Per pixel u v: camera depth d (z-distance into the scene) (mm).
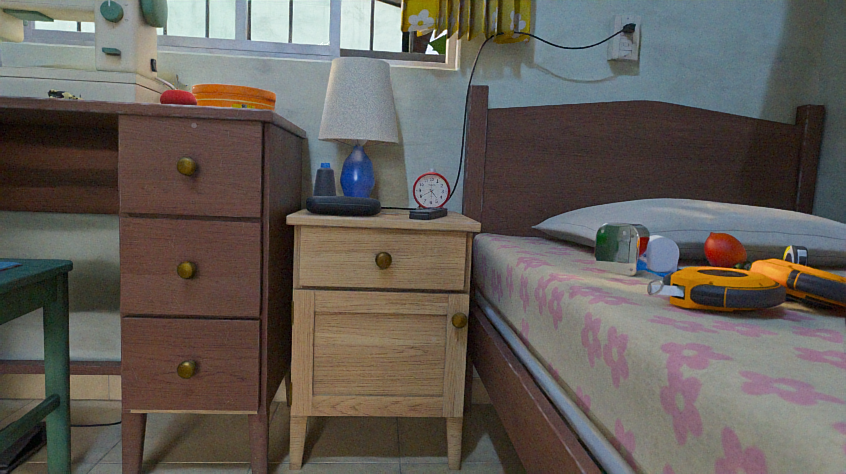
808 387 388
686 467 434
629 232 858
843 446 300
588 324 633
